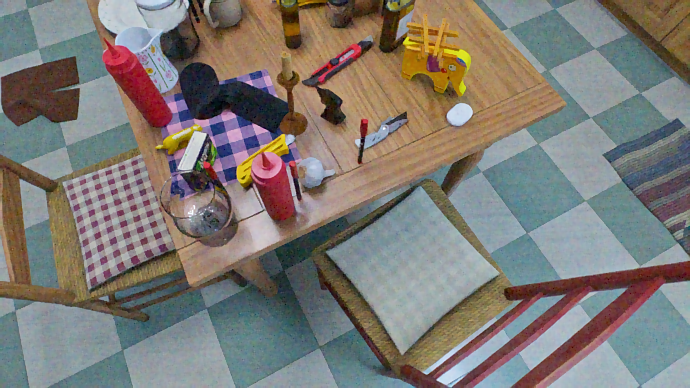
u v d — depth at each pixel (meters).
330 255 0.957
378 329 0.906
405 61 0.786
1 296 0.752
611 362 1.301
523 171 1.588
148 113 0.724
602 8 1.968
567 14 1.951
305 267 1.416
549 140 1.649
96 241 0.951
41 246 1.435
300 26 0.882
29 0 1.940
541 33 1.896
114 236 0.952
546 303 1.376
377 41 0.867
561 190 1.555
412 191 1.035
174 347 1.301
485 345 1.317
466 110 0.780
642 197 1.539
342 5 0.828
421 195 1.020
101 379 1.260
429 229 0.974
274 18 0.891
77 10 1.917
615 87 1.768
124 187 1.008
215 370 1.275
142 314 1.287
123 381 1.258
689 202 1.536
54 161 1.578
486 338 0.743
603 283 0.634
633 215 1.516
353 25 0.886
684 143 1.645
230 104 0.762
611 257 1.447
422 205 1.003
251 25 0.881
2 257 1.416
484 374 0.599
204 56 0.843
